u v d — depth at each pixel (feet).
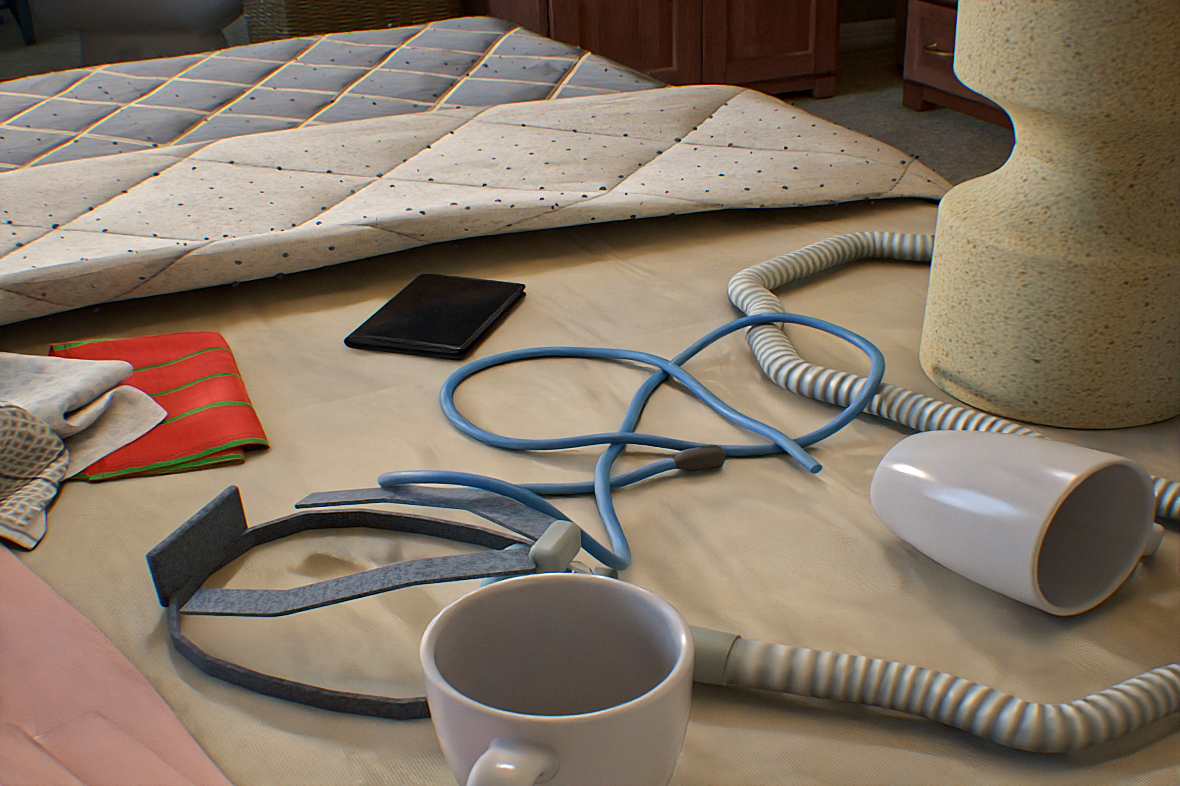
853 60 12.592
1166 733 1.734
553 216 3.194
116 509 2.295
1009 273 2.360
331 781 1.703
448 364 2.760
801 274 3.054
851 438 2.464
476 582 2.093
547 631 1.628
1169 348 2.379
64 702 1.819
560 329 2.902
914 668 1.768
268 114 4.307
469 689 1.603
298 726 1.799
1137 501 1.974
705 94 4.199
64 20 11.312
